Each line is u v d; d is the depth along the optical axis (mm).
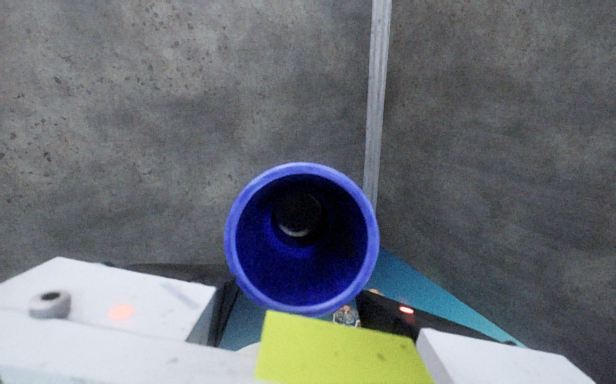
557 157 398
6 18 319
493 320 558
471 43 454
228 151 519
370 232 107
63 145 388
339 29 551
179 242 533
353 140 680
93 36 364
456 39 473
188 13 410
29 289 56
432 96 540
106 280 64
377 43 585
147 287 65
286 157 594
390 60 603
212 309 72
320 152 639
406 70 575
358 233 124
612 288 384
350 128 661
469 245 559
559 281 438
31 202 391
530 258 466
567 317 442
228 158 524
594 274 397
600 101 345
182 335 53
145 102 421
